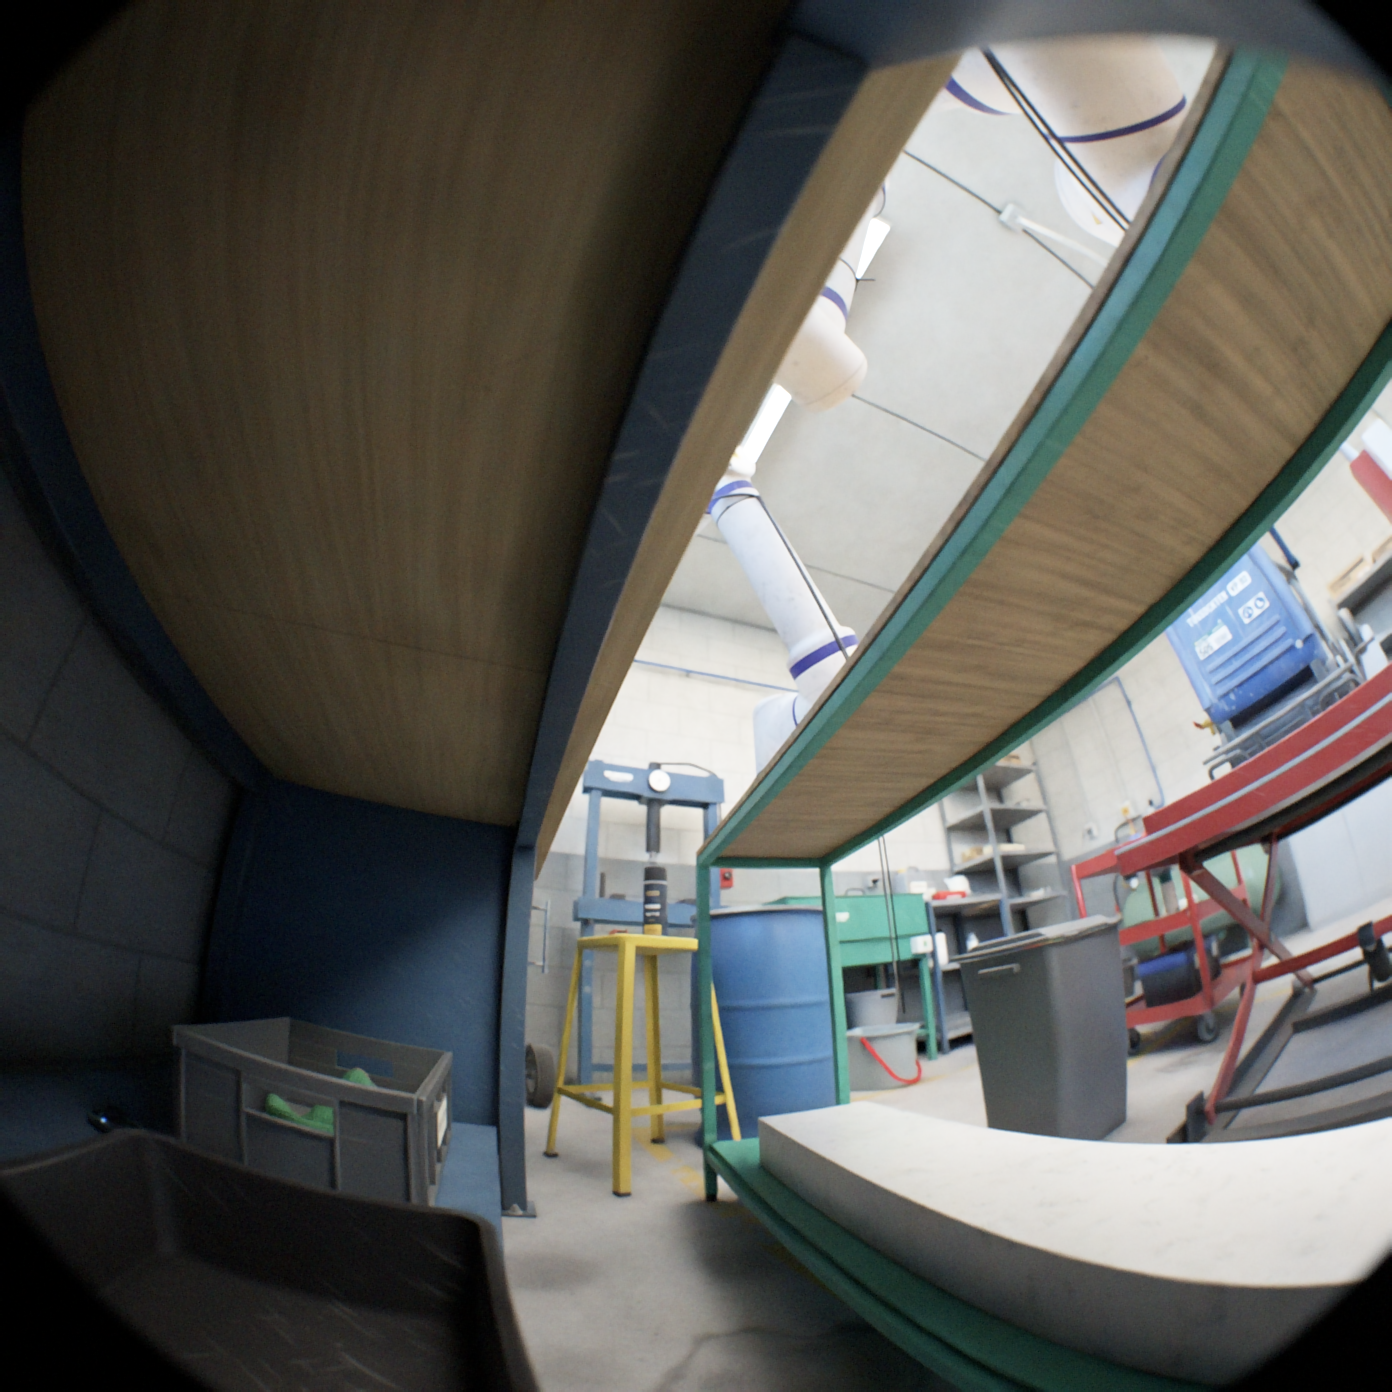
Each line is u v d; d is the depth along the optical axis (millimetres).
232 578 440
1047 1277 158
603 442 367
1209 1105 456
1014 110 274
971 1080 1537
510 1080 776
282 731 745
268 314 234
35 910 234
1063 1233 189
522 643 565
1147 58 127
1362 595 1701
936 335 2141
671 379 271
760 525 1121
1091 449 328
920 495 2987
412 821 1030
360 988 793
